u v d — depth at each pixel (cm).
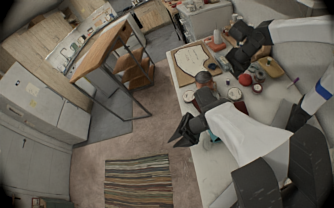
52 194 113.6
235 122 15.4
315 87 19.1
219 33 65.6
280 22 18.4
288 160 7.8
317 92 18.4
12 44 72.9
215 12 72.9
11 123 90.0
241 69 41.8
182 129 37.3
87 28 293.8
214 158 45.3
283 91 45.0
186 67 75.4
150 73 201.0
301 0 13.3
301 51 32.3
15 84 80.4
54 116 137.3
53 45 172.8
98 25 292.9
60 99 155.6
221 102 26.7
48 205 81.9
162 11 263.7
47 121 123.1
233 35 33.9
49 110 130.8
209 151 47.6
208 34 88.8
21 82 89.9
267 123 42.7
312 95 20.5
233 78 60.3
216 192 38.0
